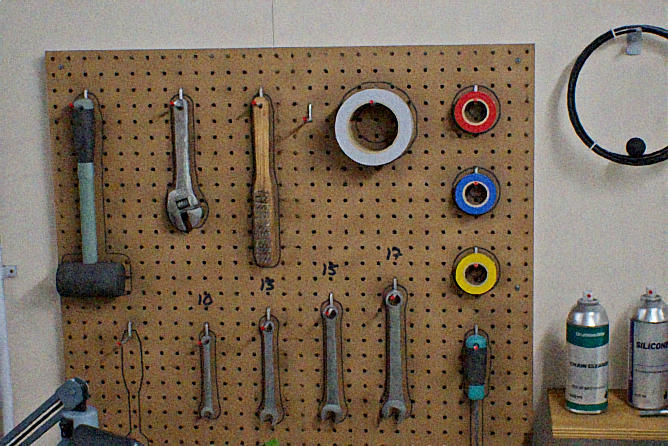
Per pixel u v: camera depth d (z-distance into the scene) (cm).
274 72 209.6
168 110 212.7
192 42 212.8
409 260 212.7
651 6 203.4
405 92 207.7
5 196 221.5
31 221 221.7
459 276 209.8
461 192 207.3
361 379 217.5
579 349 201.7
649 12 203.6
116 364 222.0
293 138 211.2
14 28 215.8
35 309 224.6
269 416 220.6
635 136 207.4
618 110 207.0
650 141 207.3
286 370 219.2
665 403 204.9
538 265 213.1
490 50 205.0
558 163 209.6
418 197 210.6
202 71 210.9
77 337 221.9
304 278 215.4
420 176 210.0
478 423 216.5
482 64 205.5
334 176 211.6
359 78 208.2
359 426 219.0
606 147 208.3
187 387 221.3
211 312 218.3
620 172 208.7
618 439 217.0
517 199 208.8
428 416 220.0
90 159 212.5
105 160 215.5
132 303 219.6
